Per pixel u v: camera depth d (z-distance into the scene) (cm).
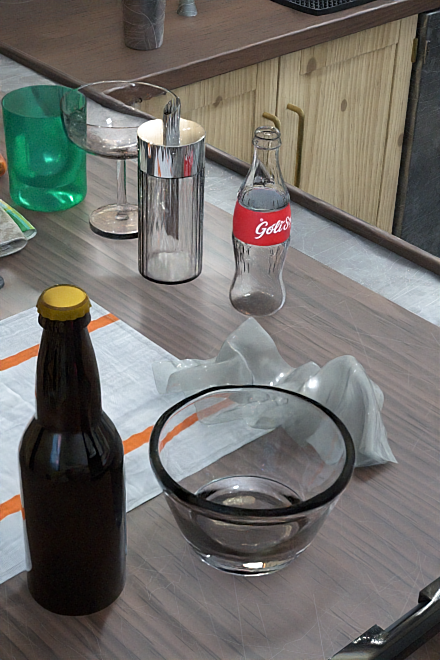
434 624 75.0
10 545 84.9
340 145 248.7
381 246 128.2
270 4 233.6
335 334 108.7
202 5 231.9
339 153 249.6
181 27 221.3
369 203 264.5
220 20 225.1
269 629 79.2
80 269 116.8
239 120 224.7
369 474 92.6
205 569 83.6
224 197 136.5
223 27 222.0
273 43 218.5
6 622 79.0
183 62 206.7
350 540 86.5
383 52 245.1
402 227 272.8
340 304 112.9
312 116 238.6
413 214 273.5
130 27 209.0
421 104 257.4
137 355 104.8
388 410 99.5
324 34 226.8
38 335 107.0
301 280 116.4
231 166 142.4
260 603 81.1
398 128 258.9
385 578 83.4
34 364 103.3
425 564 84.6
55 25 220.3
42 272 116.2
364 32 237.4
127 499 89.3
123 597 81.2
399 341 108.0
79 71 201.9
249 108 225.1
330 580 83.1
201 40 215.9
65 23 221.3
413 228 276.0
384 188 264.9
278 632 79.0
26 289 113.5
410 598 81.9
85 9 228.0
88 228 123.7
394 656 72.8
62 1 231.5
